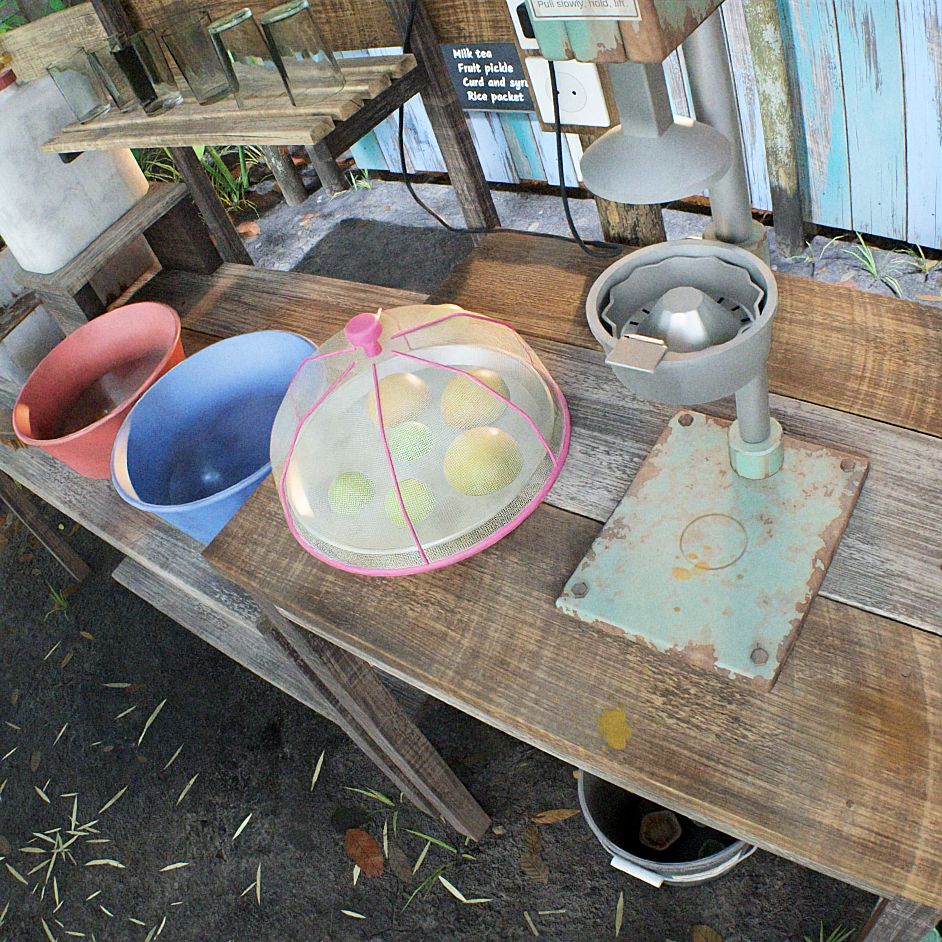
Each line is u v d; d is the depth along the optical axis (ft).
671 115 1.407
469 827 4.590
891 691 1.858
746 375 1.649
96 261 4.548
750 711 1.957
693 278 1.825
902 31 5.298
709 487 2.370
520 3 2.688
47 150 4.037
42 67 4.980
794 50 6.024
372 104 3.031
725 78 1.539
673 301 1.702
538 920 4.312
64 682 6.498
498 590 2.426
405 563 2.530
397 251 9.171
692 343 1.683
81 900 5.099
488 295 3.350
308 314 4.568
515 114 8.337
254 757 5.554
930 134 5.802
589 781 3.991
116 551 7.353
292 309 4.653
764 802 1.795
